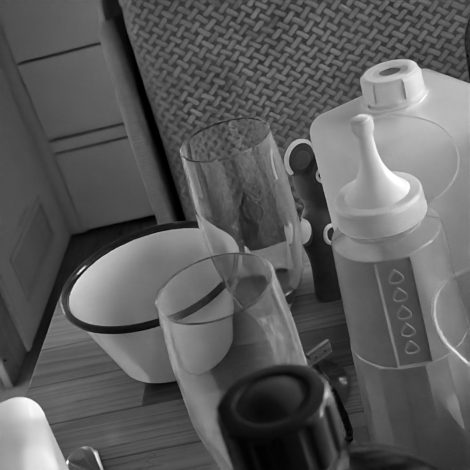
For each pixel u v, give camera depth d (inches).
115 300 27.08
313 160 24.97
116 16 52.30
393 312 17.88
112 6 51.87
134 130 52.60
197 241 27.04
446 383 18.55
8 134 98.70
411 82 20.66
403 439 19.22
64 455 23.99
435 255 17.62
